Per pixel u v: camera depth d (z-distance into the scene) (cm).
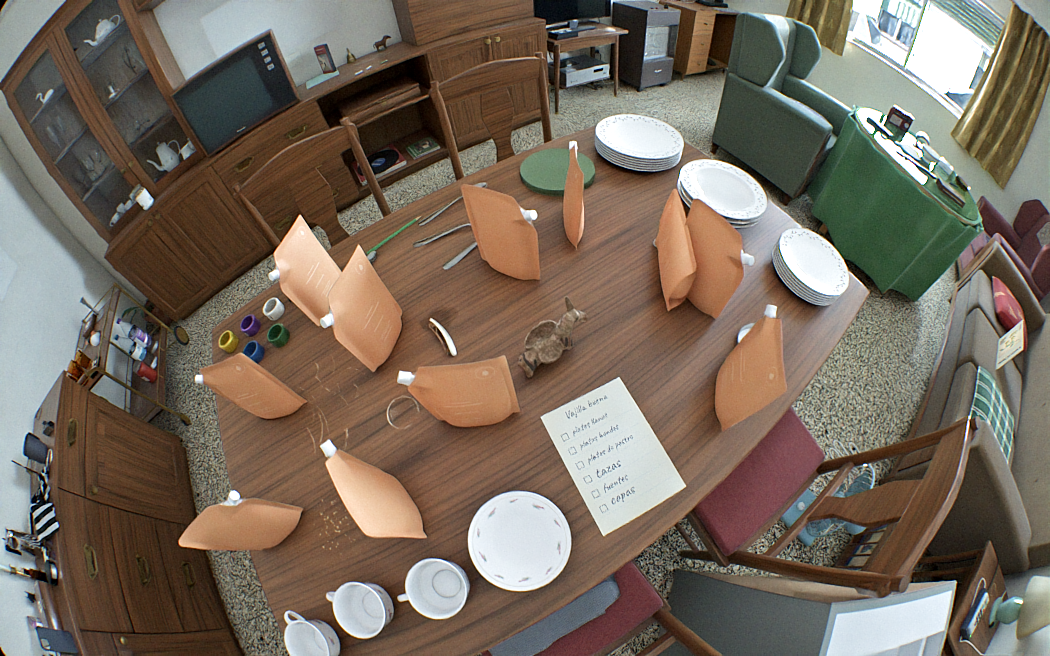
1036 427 45.1
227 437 57.1
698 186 77.1
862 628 27.1
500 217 59.2
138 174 105.5
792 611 39.0
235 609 92.3
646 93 264.5
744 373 46.1
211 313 175.2
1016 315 74.3
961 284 124.8
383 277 74.4
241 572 101.9
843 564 83.6
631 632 62.3
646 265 71.1
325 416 59.0
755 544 101.5
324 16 136.7
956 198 84.5
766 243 72.8
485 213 60.3
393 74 190.6
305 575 44.4
